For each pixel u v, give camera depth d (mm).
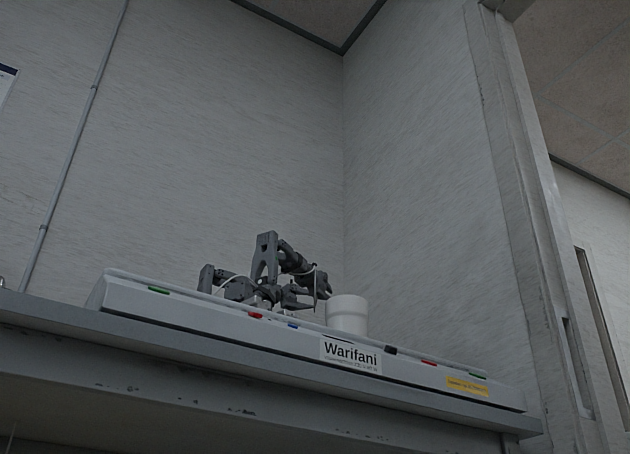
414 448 936
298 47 2545
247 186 1990
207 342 800
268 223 1955
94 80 1863
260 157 2091
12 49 1781
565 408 1063
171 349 773
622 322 2772
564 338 1138
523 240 1288
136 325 761
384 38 2334
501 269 1341
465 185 1561
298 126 2282
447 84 1802
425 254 1624
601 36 2539
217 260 1778
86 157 1724
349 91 2485
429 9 2067
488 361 1287
